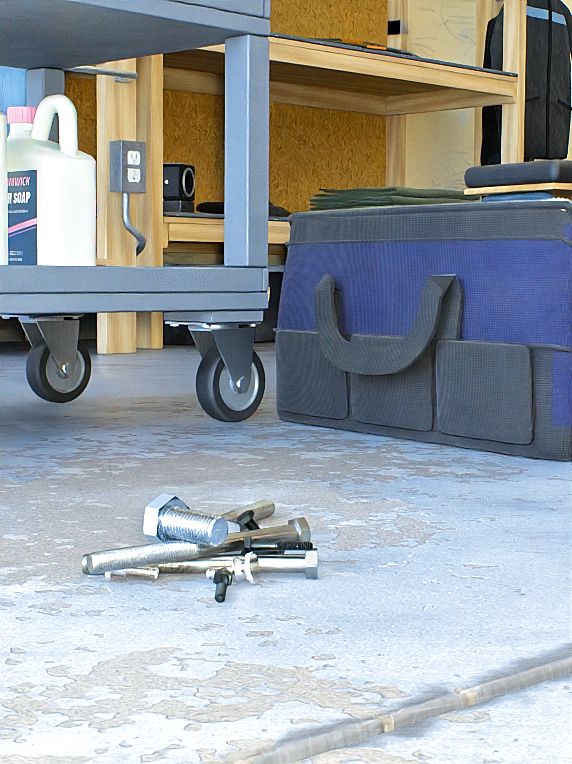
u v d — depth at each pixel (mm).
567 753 559
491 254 1486
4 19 1639
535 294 1439
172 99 4212
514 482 1291
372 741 571
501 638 735
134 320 3328
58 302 1539
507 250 1470
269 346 3694
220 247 4359
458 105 4611
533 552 965
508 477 1323
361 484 1272
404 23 4811
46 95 2014
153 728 586
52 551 956
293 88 4533
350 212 1662
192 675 663
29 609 791
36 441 1578
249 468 1371
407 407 1586
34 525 1054
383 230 1618
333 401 1698
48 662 684
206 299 1695
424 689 644
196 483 1271
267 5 1740
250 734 579
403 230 1588
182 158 4252
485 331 1490
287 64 4111
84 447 1527
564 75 5009
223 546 877
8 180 1813
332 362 1643
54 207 1774
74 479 1290
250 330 1791
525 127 4878
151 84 3462
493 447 1492
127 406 2001
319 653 703
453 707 634
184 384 2406
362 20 4752
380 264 1624
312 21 4591
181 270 1664
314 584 860
